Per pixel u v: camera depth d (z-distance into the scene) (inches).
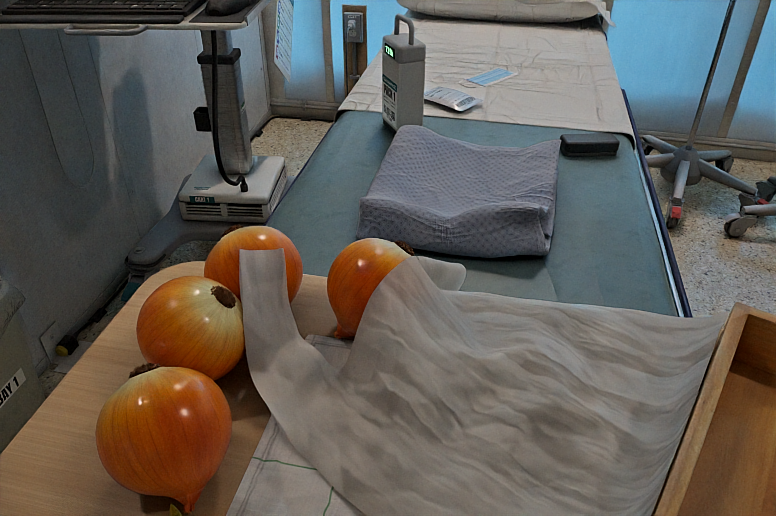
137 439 12.55
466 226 35.57
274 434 15.70
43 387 61.89
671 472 12.44
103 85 67.77
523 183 40.24
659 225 49.18
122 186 73.84
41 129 59.40
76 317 68.21
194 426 12.96
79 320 68.61
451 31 74.11
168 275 21.12
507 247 35.49
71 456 15.11
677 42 96.48
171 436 12.68
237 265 17.37
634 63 99.70
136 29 42.13
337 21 105.74
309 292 20.42
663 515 11.64
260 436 15.68
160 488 12.96
